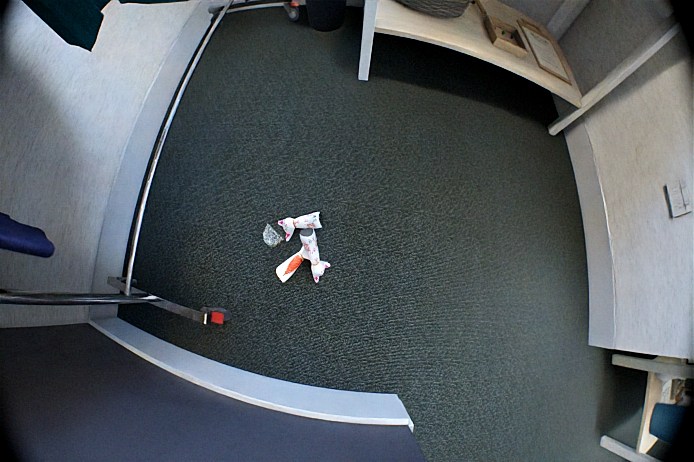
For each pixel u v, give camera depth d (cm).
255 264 63.2
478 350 57.0
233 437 30.7
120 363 36.7
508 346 56.8
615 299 45.7
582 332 55.7
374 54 81.5
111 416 21.3
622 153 44.5
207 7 84.0
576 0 44.6
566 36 63.7
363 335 58.9
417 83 78.1
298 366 57.0
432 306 60.4
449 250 63.9
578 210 67.0
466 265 62.8
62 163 34.9
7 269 18.6
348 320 59.8
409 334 58.8
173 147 72.7
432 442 51.1
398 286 61.8
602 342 47.6
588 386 50.1
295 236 65.0
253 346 58.0
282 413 42.4
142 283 61.2
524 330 57.6
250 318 59.7
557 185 69.4
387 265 63.1
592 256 59.2
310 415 42.8
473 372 55.6
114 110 51.3
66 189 37.4
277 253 63.9
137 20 49.1
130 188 63.9
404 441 36.1
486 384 54.4
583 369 52.2
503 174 69.8
